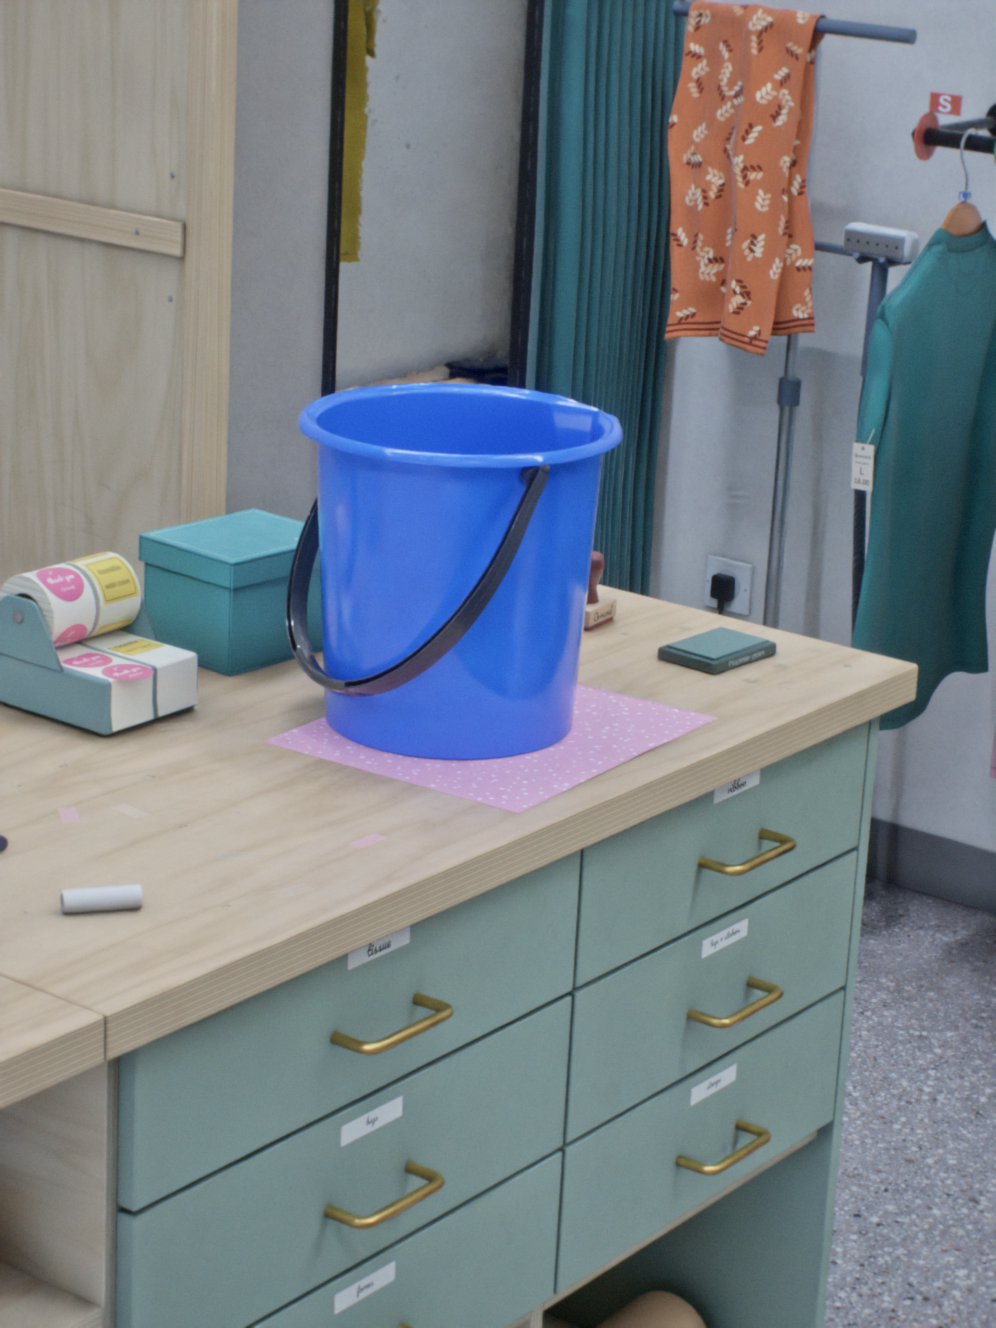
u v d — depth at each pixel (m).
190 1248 2.260
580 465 2.559
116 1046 2.092
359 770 2.564
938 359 4.293
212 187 3.927
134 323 4.062
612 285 4.756
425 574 2.540
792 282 4.576
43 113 4.078
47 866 2.326
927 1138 4.051
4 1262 2.278
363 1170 2.418
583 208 4.648
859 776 2.944
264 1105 2.294
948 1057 4.297
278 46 5.304
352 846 2.397
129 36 3.958
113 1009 2.085
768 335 4.582
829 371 4.785
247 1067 2.267
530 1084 2.589
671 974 2.739
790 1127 2.991
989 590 4.699
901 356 4.226
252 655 2.799
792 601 4.918
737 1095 2.889
